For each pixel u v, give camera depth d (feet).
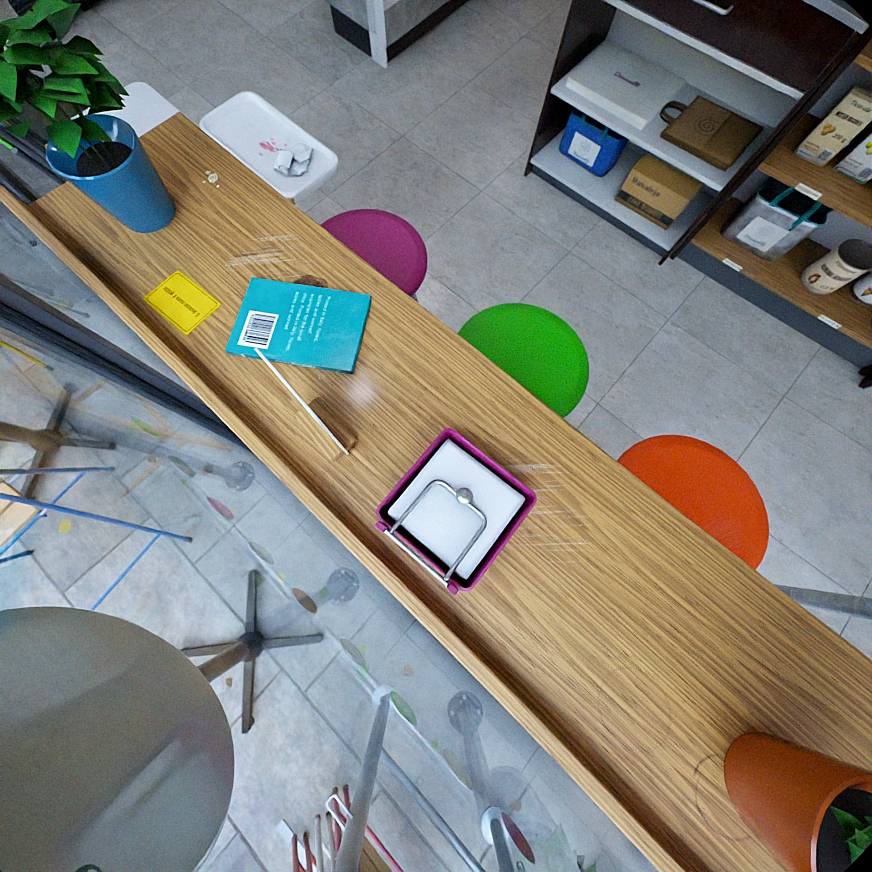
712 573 1.479
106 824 1.828
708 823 1.262
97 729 2.154
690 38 4.102
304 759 4.164
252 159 3.509
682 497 2.518
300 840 3.972
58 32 1.370
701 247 5.650
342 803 2.457
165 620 4.562
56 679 2.225
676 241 5.779
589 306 5.825
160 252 1.918
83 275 1.739
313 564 4.744
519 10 7.802
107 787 1.957
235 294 1.848
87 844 1.715
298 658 4.442
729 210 5.767
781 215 5.005
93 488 5.020
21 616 2.403
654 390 5.422
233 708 4.302
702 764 1.305
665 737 1.326
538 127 5.810
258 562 4.751
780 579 4.695
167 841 1.952
